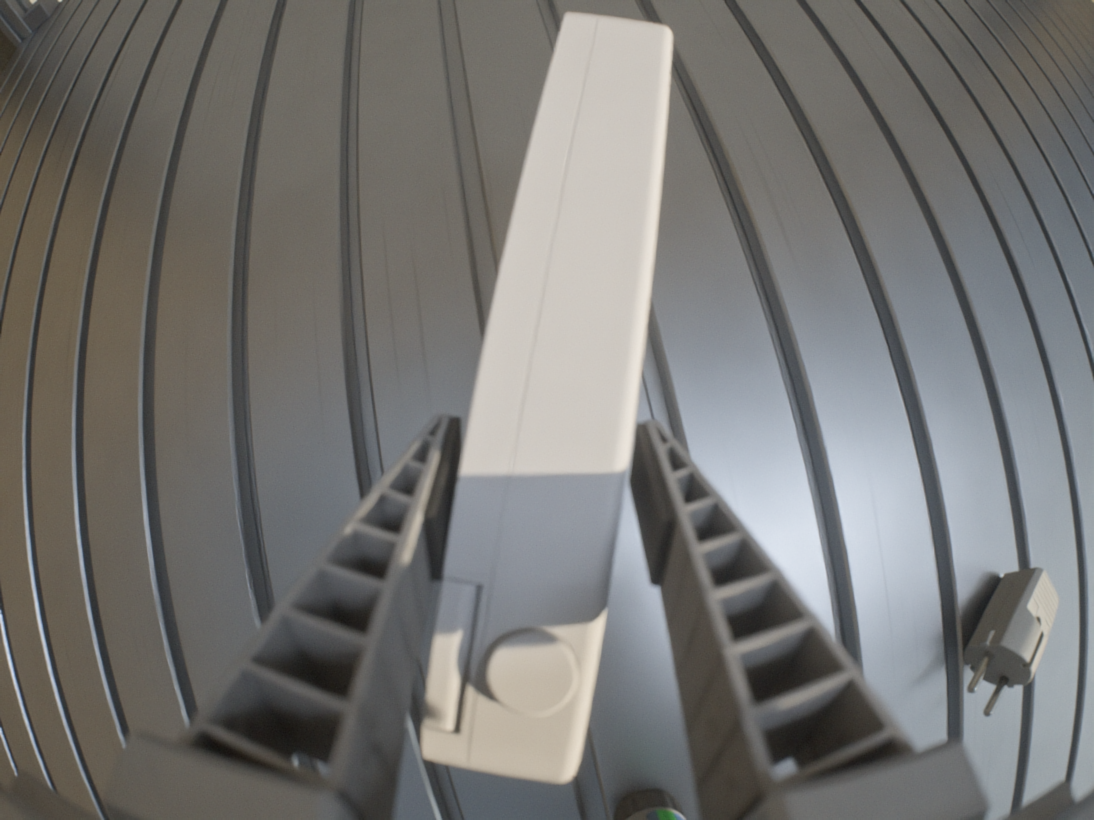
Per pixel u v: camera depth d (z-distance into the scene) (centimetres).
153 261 21.1
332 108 22.4
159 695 16.9
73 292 20.6
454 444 10.3
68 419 19.2
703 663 6.5
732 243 21.0
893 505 19.0
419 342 20.0
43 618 17.5
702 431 19.5
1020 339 20.6
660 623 18.2
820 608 18.2
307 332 20.1
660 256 20.8
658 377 21.1
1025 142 23.5
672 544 8.6
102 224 22.0
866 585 18.4
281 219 21.1
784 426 19.6
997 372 20.2
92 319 20.2
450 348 20.0
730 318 20.4
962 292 21.3
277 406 19.5
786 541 18.7
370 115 22.2
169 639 17.7
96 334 20.1
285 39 23.7
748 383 19.9
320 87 22.7
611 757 17.1
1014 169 23.4
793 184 21.7
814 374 20.0
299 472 19.0
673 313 20.4
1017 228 21.9
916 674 17.6
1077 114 25.2
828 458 19.4
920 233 21.5
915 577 18.4
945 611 19.0
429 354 19.9
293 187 21.4
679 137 22.1
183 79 23.4
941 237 21.8
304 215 21.1
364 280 20.5
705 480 9.2
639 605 18.3
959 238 21.5
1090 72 27.7
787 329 20.6
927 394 19.9
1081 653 17.7
